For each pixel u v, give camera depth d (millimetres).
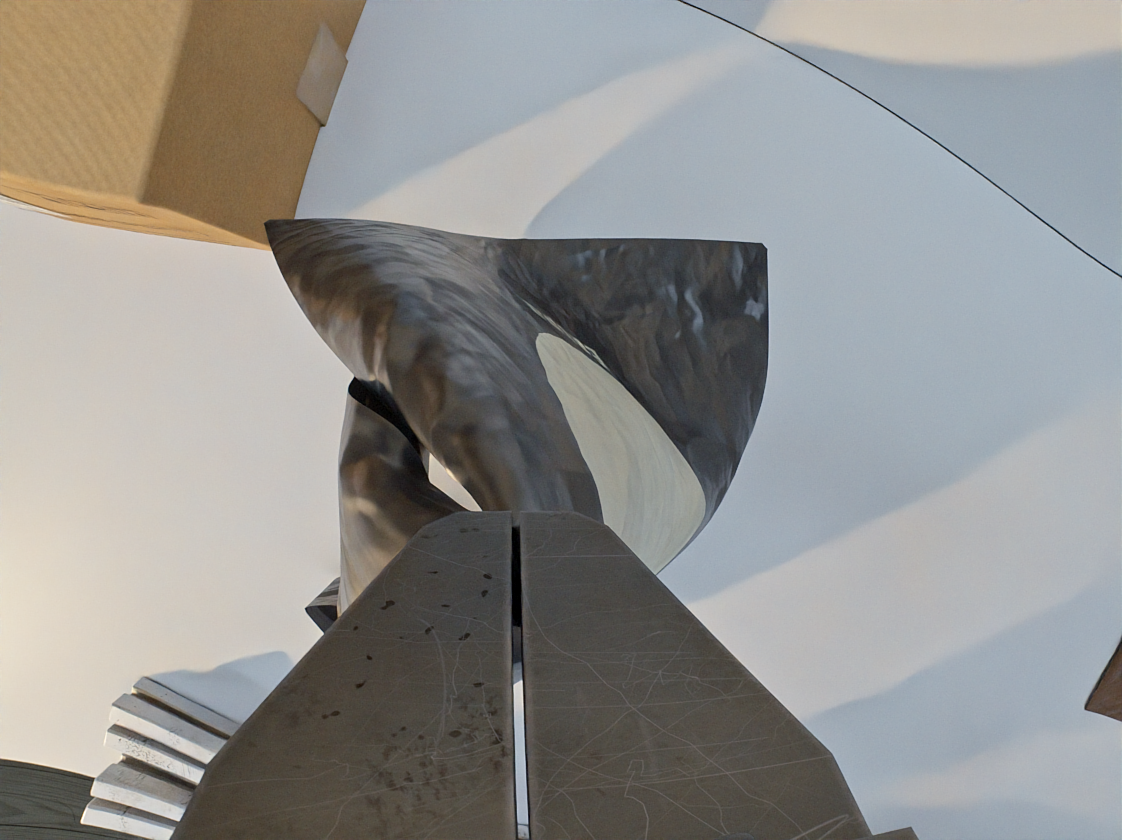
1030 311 375
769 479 372
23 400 324
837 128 346
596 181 341
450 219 337
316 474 349
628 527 192
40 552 338
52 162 167
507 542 96
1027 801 443
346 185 329
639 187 343
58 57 163
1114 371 389
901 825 431
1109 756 444
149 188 176
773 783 54
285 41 235
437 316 165
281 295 334
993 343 375
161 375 332
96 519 339
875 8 257
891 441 376
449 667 69
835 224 355
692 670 71
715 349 353
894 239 359
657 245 346
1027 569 404
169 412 336
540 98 331
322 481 350
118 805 332
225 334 333
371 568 134
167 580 349
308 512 352
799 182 349
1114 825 455
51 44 162
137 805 328
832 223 354
